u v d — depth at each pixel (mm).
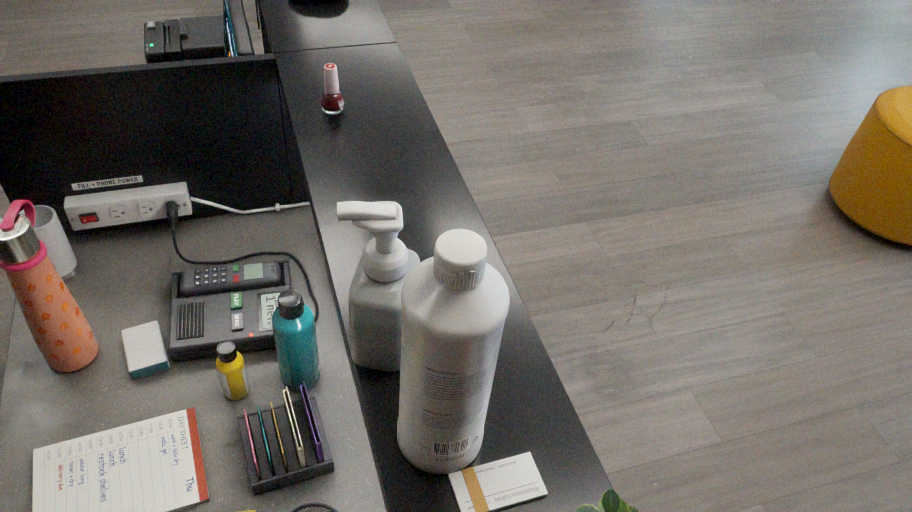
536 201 2553
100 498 918
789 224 2573
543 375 738
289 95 1058
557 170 2689
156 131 1155
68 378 1047
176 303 1118
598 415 1943
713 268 2382
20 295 940
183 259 1196
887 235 2484
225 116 1174
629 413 1955
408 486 641
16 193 1159
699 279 2340
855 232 2570
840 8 3891
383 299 653
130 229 1270
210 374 1071
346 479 971
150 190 1215
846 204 2557
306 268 1237
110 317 1131
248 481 958
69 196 1189
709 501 1790
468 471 650
